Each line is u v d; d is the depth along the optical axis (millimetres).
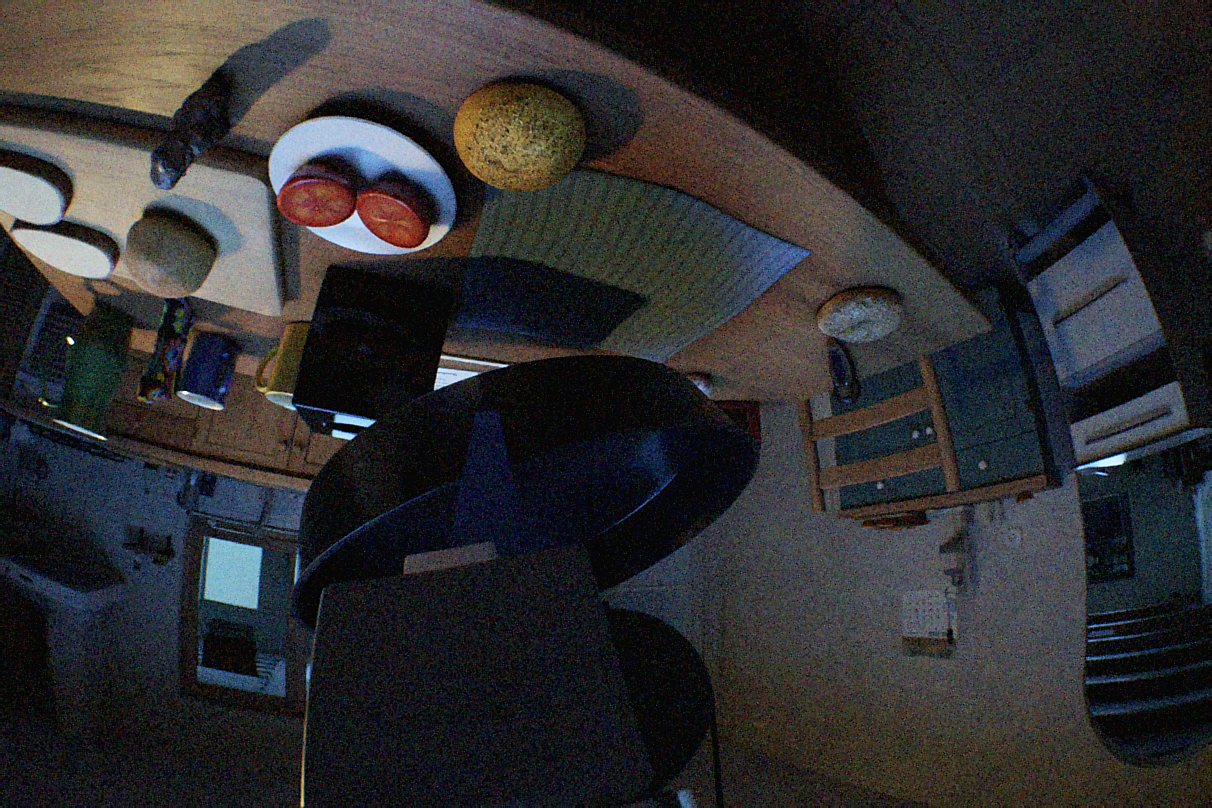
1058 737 872
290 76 178
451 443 177
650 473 393
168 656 1267
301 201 234
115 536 1295
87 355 353
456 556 75
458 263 368
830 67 787
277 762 1351
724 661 2760
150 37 118
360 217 267
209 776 1060
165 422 1215
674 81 204
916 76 750
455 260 364
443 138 239
